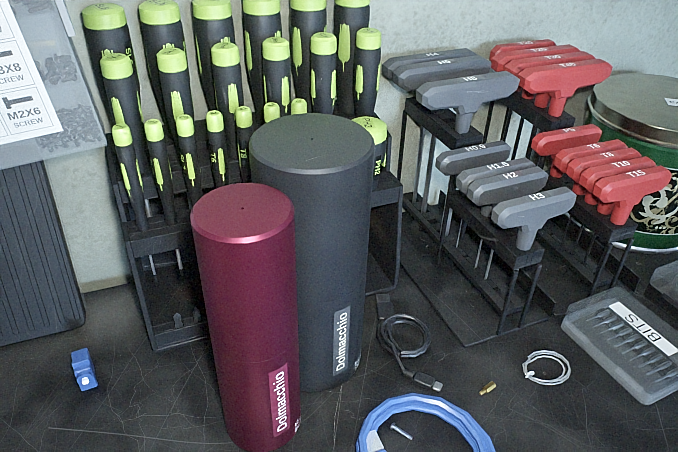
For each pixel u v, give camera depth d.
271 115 0.400
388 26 0.510
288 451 0.398
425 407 0.415
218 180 0.415
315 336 0.399
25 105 0.352
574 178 0.470
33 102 0.352
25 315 0.457
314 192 0.325
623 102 0.560
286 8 0.465
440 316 0.507
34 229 0.441
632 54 0.647
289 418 0.387
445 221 0.531
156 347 0.462
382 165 0.461
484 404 0.433
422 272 0.554
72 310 0.470
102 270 0.542
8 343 0.460
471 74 0.506
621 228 0.471
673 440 0.411
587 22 0.595
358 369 0.458
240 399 0.360
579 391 0.445
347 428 0.414
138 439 0.402
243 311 0.310
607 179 0.443
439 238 0.555
